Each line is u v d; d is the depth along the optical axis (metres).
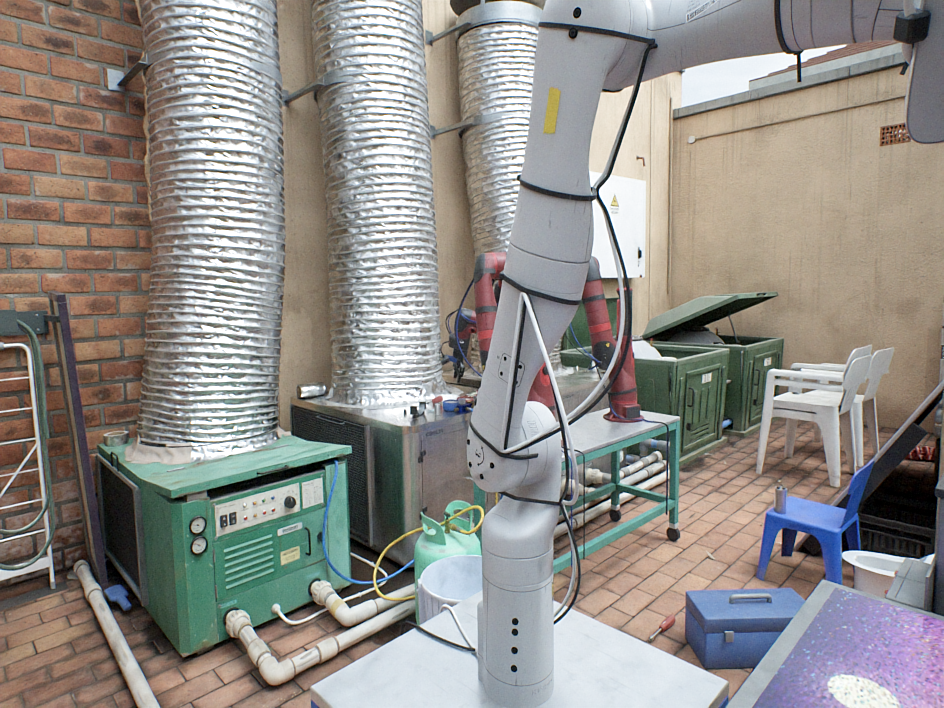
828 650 0.636
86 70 2.843
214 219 2.635
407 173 3.262
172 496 2.065
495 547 0.694
